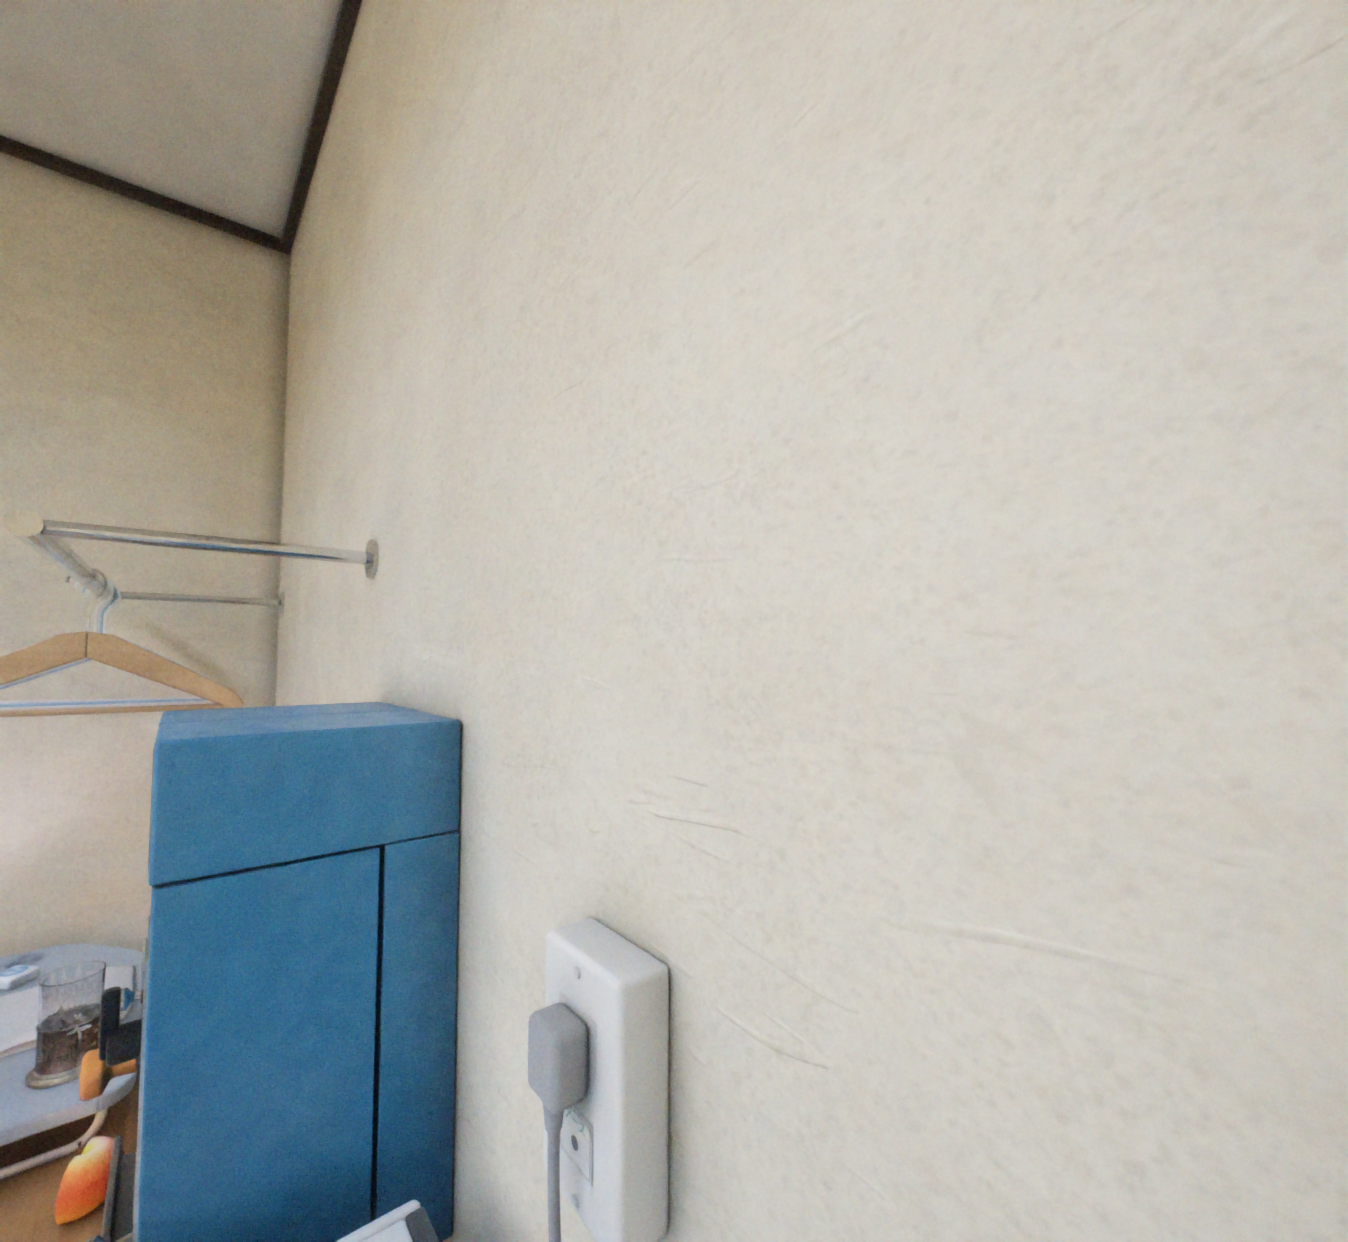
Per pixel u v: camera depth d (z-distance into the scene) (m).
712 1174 0.255
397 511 0.663
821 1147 0.214
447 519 0.537
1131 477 0.150
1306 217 0.128
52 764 1.188
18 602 1.167
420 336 0.618
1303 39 0.129
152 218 1.315
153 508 1.298
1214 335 0.139
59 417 1.212
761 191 0.252
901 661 0.196
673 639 0.287
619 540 0.325
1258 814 0.131
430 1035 0.466
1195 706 0.139
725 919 0.254
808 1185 0.218
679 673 0.283
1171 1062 0.141
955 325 0.186
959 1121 0.177
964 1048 0.177
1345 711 0.121
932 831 0.186
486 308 0.482
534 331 0.414
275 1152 0.401
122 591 1.197
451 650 0.518
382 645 0.693
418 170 0.643
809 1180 0.217
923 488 0.192
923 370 0.194
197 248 1.363
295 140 1.172
